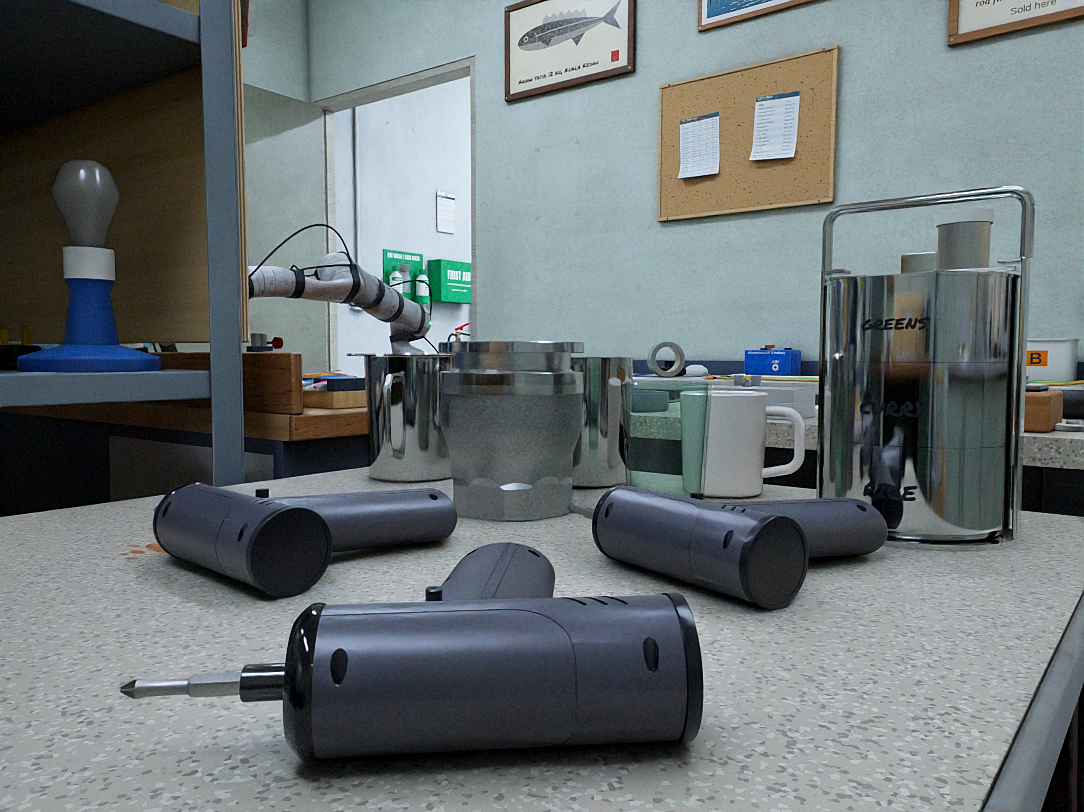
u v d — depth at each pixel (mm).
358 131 4426
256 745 274
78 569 497
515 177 3399
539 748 271
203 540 458
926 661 350
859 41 2562
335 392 1024
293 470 953
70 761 265
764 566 412
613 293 3137
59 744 276
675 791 245
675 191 2944
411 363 814
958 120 2407
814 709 302
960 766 262
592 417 785
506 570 345
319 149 4108
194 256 928
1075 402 887
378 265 4564
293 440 929
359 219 4423
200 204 916
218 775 255
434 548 547
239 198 877
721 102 2825
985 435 548
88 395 759
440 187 4920
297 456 956
